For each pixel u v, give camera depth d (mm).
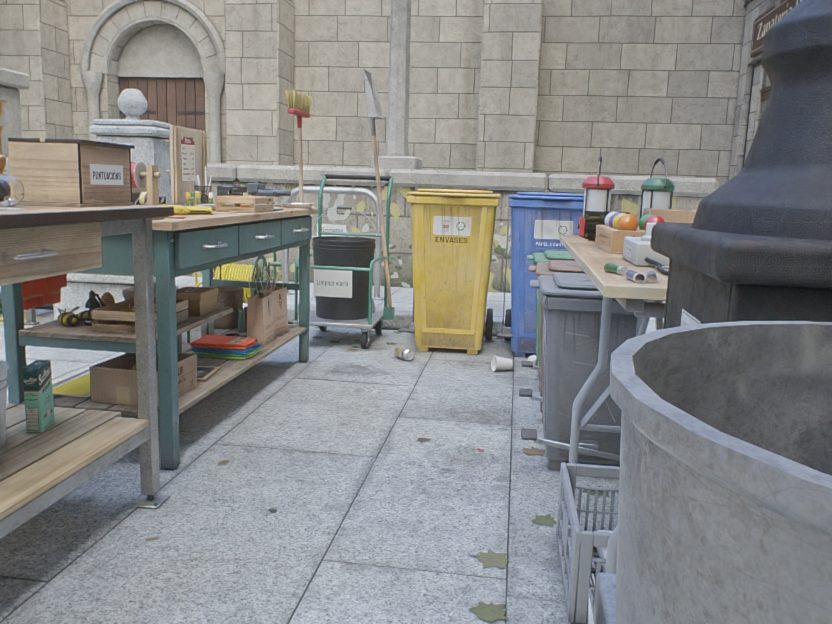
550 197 3794
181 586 1667
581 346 2307
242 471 2339
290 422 2831
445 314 4048
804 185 589
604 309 1968
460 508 2119
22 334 2319
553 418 2374
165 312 2234
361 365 3746
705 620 228
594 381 2003
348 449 2563
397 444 2626
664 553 249
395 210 5894
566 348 2315
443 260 3984
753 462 199
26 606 1571
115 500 2097
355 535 1935
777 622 203
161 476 2276
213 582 1688
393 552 1852
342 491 2211
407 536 1939
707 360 399
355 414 2956
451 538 1936
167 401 2282
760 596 207
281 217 3144
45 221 1465
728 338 403
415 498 2177
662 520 250
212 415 2885
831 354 418
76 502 2076
